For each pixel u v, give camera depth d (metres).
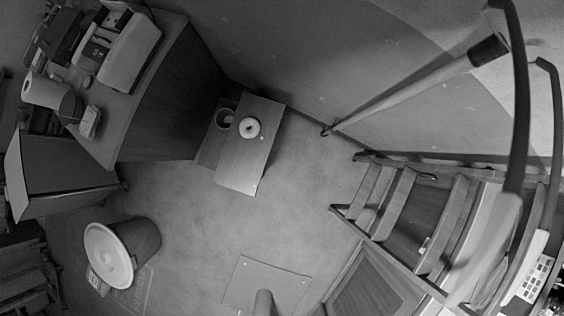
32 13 0.509
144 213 1.246
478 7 0.144
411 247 0.708
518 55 0.062
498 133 0.323
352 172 1.279
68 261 1.166
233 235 1.240
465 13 0.168
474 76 0.255
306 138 1.298
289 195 1.266
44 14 0.580
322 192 1.268
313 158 1.287
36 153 0.530
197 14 0.548
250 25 0.510
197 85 0.913
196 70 0.838
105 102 0.545
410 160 0.985
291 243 1.237
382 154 1.191
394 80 0.438
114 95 0.547
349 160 1.286
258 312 0.927
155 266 1.206
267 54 0.653
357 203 0.968
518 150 0.057
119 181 1.265
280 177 1.276
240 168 0.785
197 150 1.280
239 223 1.248
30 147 0.494
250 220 1.251
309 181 1.274
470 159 0.541
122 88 0.485
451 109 0.391
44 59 0.545
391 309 0.586
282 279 1.200
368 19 0.303
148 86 0.591
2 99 0.505
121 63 0.437
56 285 0.970
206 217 1.250
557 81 0.060
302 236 1.242
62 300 1.078
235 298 1.181
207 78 0.972
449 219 0.435
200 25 0.624
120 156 0.582
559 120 0.059
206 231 1.241
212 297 1.190
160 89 0.663
